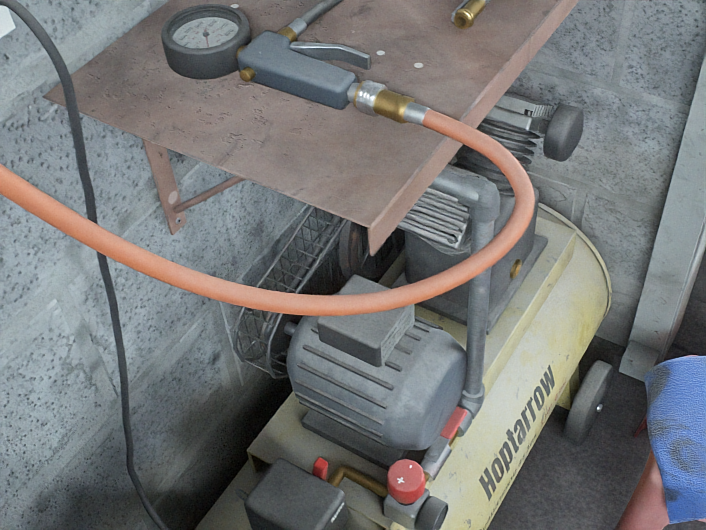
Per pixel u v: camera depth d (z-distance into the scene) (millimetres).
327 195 637
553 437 1574
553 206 1551
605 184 1455
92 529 1045
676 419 1276
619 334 1677
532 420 1235
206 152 677
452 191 847
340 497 932
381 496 1009
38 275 817
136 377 1011
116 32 789
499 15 777
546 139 1100
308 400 1023
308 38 772
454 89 711
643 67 1276
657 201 1420
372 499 1023
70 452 959
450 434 1036
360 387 975
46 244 811
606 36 1276
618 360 1676
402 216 655
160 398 1071
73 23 745
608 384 1563
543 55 1355
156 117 710
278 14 801
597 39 1287
